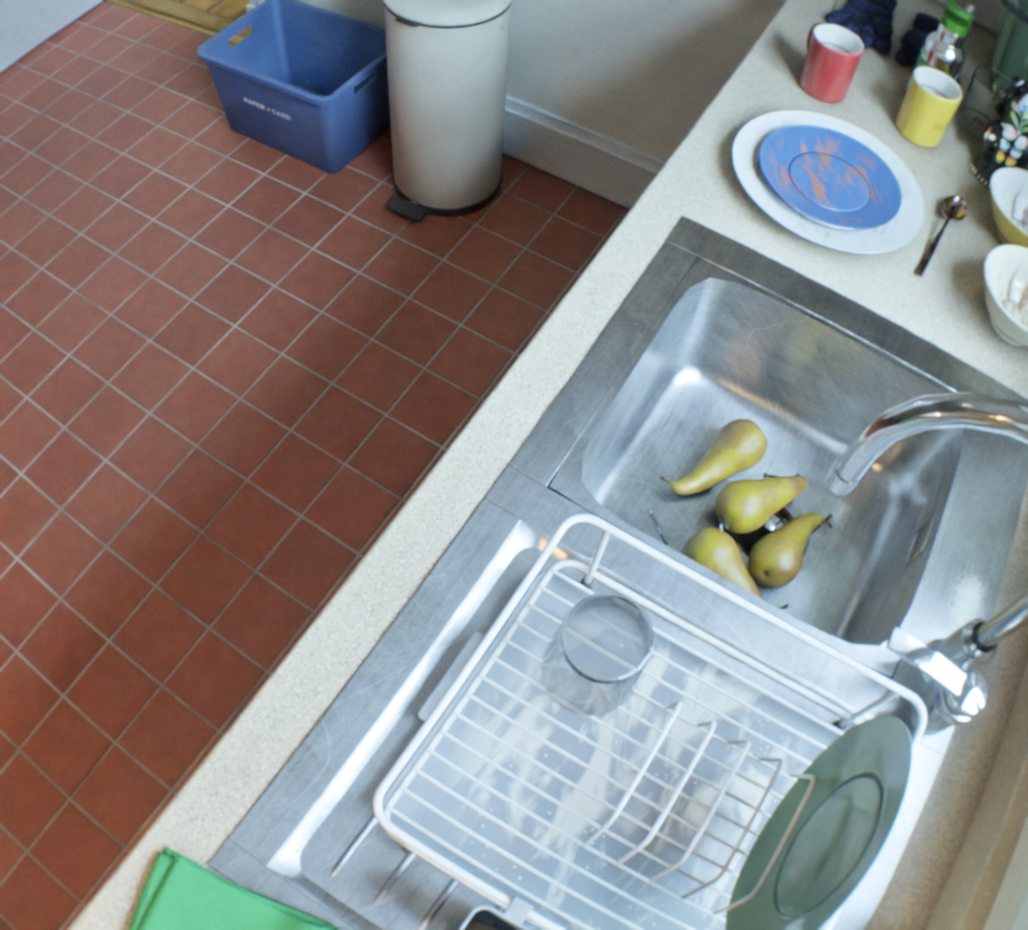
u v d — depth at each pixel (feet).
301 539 5.777
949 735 2.144
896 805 1.427
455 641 2.398
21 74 8.978
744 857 2.004
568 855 2.035
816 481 3.268
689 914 1.925
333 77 8.195
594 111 6.996
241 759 2.188
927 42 3.563
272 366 6.578
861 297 3.090
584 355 2.936
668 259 3.172
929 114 3.463
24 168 7.990
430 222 7.420
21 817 4.628
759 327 3.202
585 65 6.688
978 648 2.165
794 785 1.949
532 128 7.457
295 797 2.124
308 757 2.187
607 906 1.951
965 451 2.692
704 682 2.180
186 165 7.902
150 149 8.059
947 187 3.474
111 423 6.294
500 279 7.052
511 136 7.681
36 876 4.413
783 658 2.319
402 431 6.251
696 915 1.922
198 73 8.762
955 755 2.115
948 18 3.392
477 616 2.440
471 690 2.191
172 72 8.797
